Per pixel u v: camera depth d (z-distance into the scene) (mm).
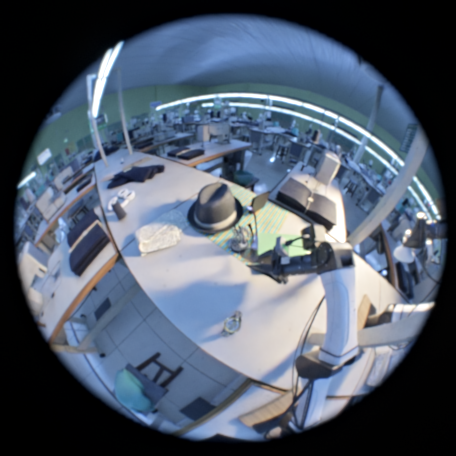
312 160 4143
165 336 710
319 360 105
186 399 318
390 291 295
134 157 1135
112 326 612
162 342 668
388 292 295
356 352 71
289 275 291
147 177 731
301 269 267
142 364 354
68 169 802
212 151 1152
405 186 114
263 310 331
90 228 397
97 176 882
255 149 3553
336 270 163
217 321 304
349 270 158
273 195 707
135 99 4650
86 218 411
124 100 4001
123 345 531
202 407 256
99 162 1280
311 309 325
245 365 216
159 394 178
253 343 263
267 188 2126
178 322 287
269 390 148
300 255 287
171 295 337
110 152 1479
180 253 435
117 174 682
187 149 1091
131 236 455
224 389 425
